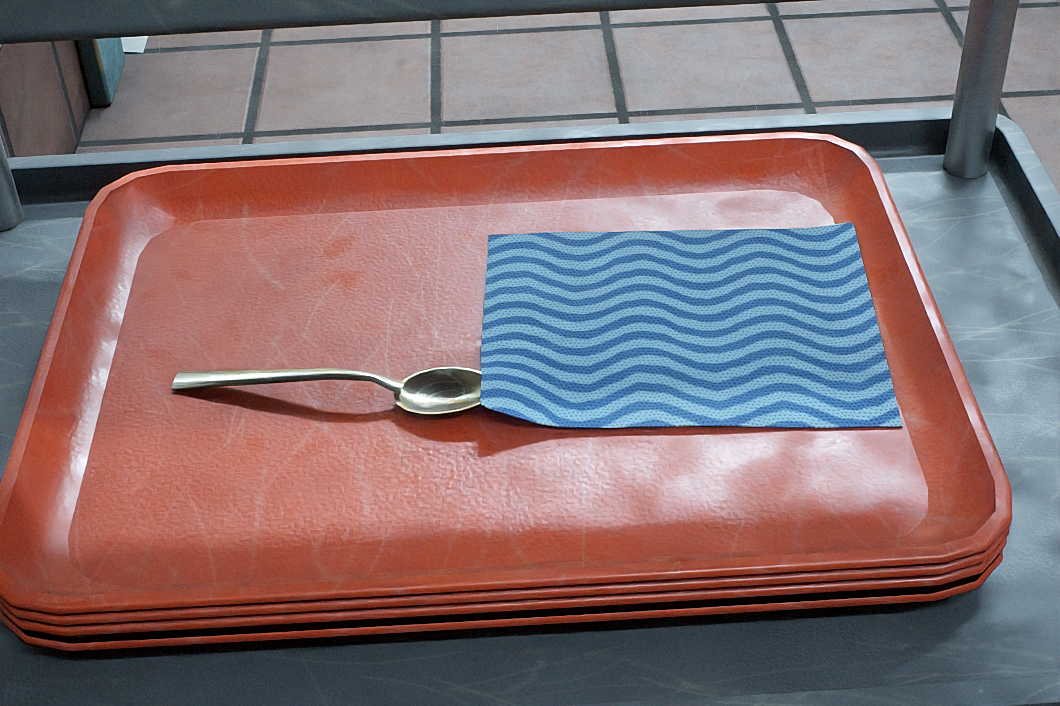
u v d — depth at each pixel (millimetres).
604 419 656
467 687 583
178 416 671
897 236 725
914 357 675
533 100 1251
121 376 694
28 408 650
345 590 565
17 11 351
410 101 1256
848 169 784
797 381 674
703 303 719
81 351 697
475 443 651
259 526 618
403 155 795
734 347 692
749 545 601
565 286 732
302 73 1298
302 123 1235
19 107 1073
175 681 589
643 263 745
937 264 779
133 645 578
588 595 576
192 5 352
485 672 588
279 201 792
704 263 743
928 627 597
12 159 846
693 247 753
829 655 589
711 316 711
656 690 579
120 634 608
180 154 844
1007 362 718
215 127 1235
